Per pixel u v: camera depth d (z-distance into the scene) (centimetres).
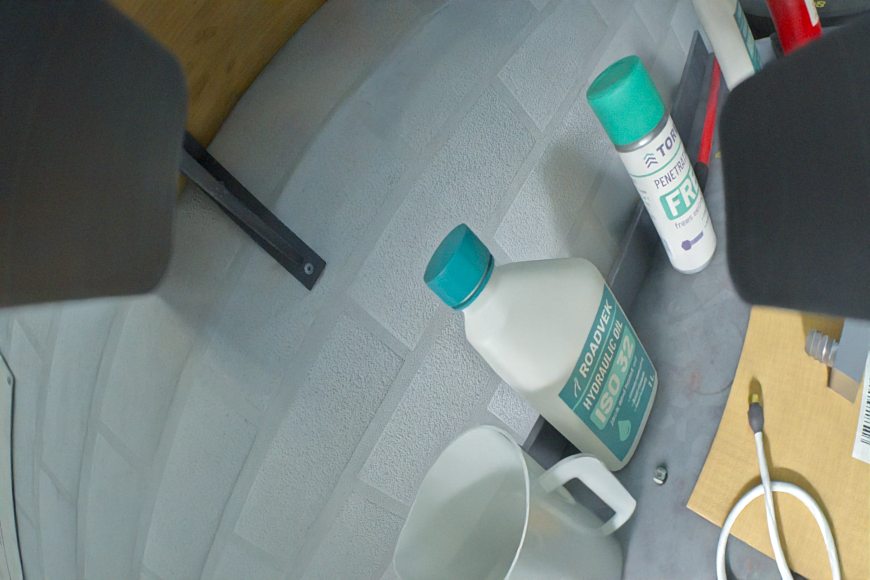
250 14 13.5
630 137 23.3
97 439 17.0
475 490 34.7
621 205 38.3
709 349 24.6
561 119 32.9
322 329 26.2
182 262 20.2
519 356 20.1
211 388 22.6
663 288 32.5
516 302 19.7
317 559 28.2
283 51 20.8
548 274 20.7
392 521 31.1
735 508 15.8
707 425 21.8
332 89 23.2
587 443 24.6
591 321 21.8
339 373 27.1
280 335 24.6
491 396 33.8
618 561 22.4
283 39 19.6
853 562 5.8
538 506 32.4
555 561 27.1
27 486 10.6
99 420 17.2
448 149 28.2
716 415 21.4
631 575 20.8
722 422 20.3
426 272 20.4
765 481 14.3
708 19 23.7
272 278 23.8
